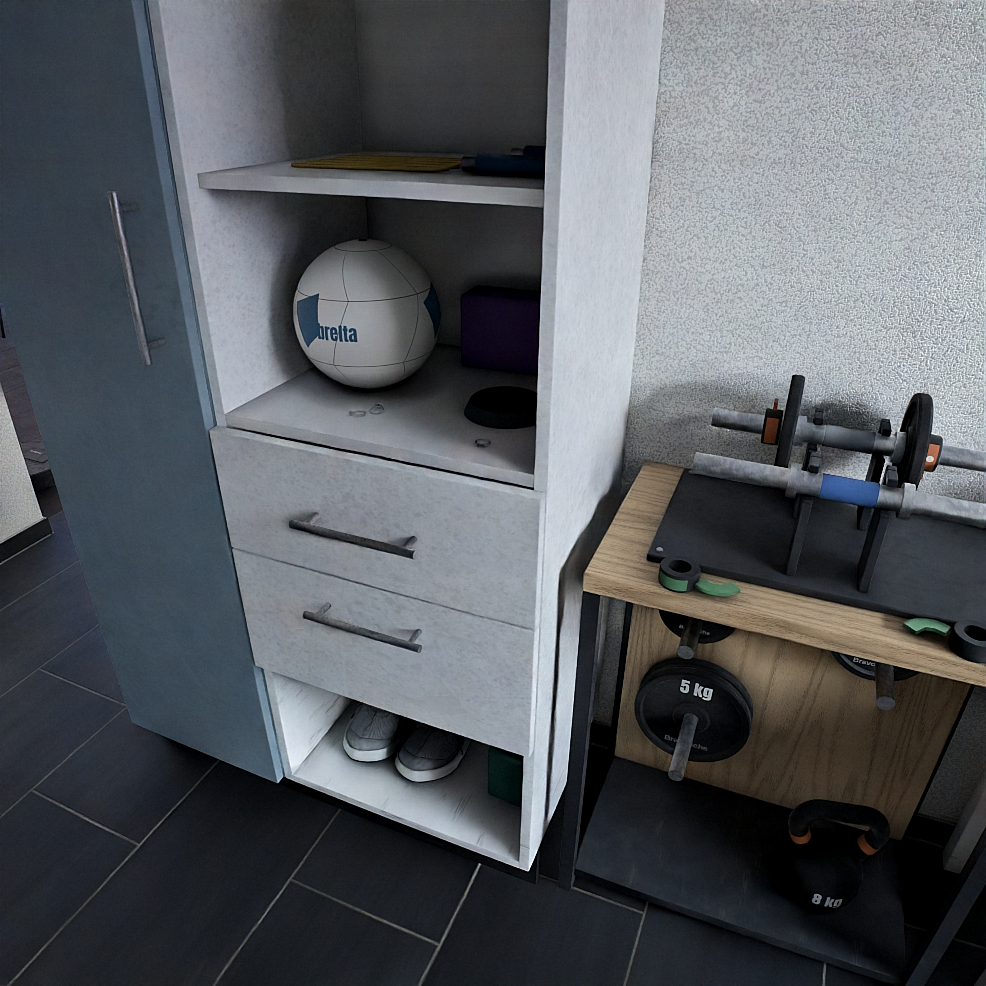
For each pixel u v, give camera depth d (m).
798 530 0.924
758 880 1.283
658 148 1.055
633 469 1.301
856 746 1.292
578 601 1.180
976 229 0.944
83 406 1.130
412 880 1.337
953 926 1.014
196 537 1.161
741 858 1.322
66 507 1.269
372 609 1.074
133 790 1.498
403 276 1.014
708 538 1.038
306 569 1.093
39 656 1.848
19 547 2.258
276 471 1.025
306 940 1.234
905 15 0.872
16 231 1.020
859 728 1.273
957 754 1.298
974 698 1.238
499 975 1.187
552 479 0.899
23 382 3.579
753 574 0.962
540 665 1.028
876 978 1.141
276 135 1.023
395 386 1.139
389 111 1.173
